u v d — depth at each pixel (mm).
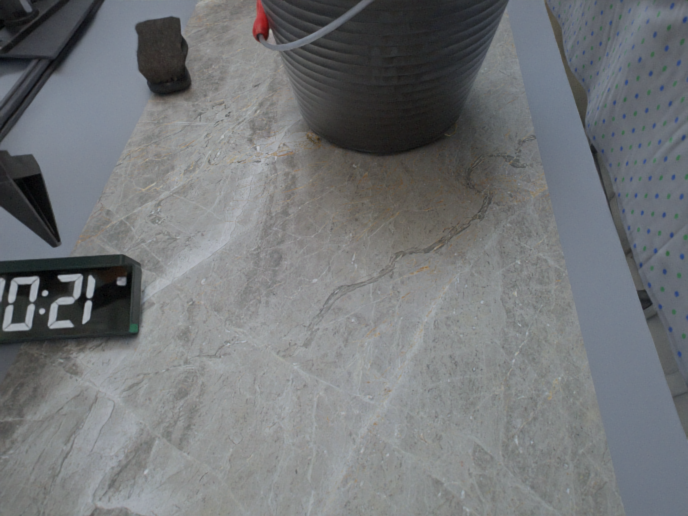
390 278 480
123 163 594
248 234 520
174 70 639
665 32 451
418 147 592
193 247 512
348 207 538
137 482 377
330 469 377
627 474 369
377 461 379
